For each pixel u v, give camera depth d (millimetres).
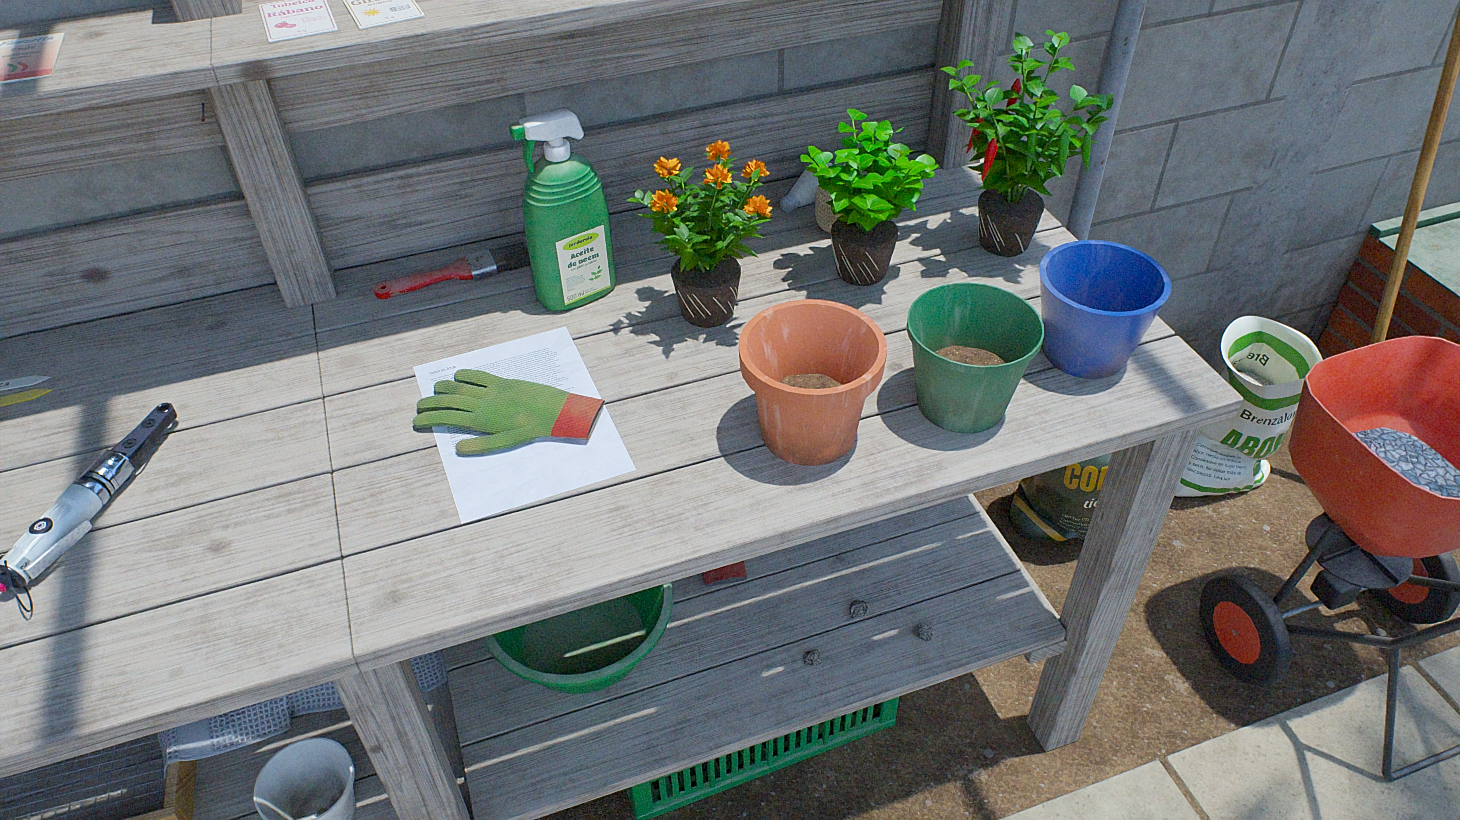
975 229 1641
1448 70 1887
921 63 1727
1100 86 1815
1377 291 2434
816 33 1588
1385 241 2383
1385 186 2345
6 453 1314
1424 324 2339
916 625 1736
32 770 1585
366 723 1209
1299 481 2413
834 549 1871
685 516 1225
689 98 1624
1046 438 1310
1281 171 2195
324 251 1519
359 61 1205
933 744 1952
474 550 1193
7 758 1019
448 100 1461
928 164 1454
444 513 1233
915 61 1720
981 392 1253
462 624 1121
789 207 1662
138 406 1373
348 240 1561
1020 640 1729
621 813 1864
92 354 1450
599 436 1321
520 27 1243
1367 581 1888
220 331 1483
